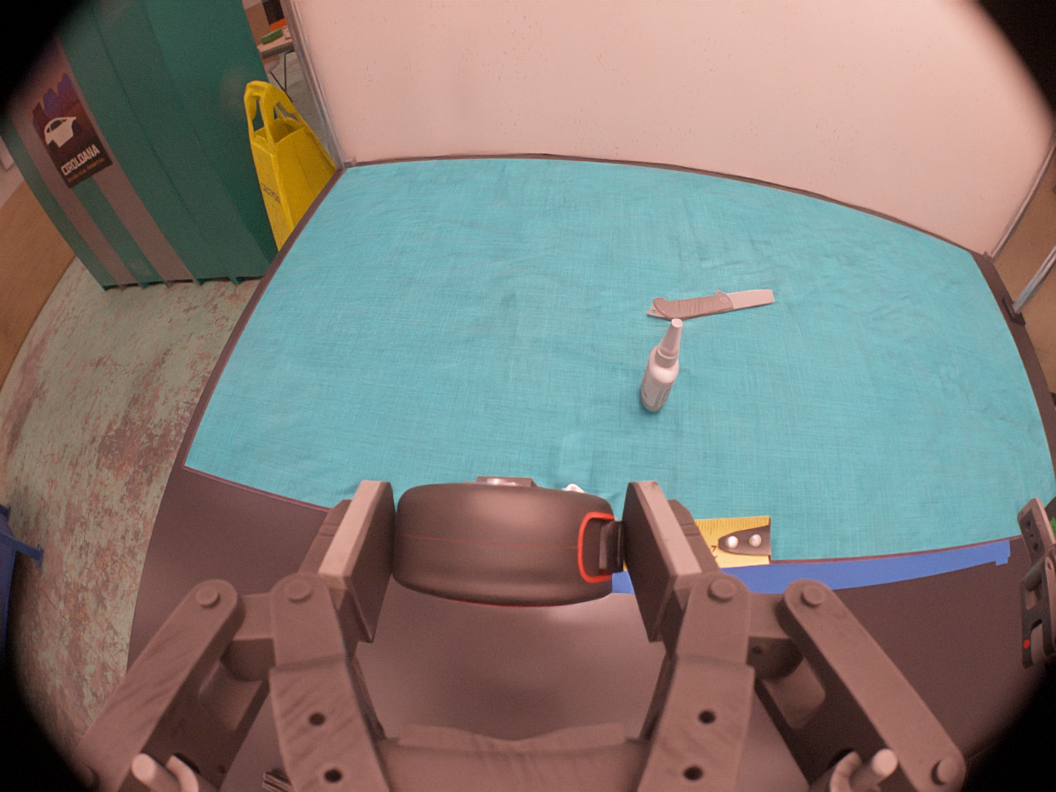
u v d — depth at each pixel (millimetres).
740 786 246
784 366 464
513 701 316
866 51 382
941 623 282
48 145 907
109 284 1907
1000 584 278
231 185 1293
